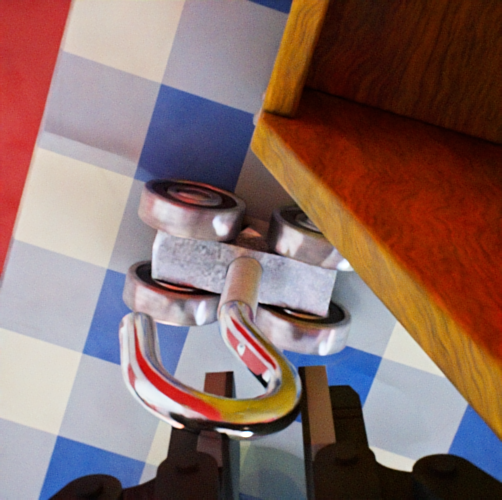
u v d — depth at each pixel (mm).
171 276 293
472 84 288
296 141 217
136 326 232
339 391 236
